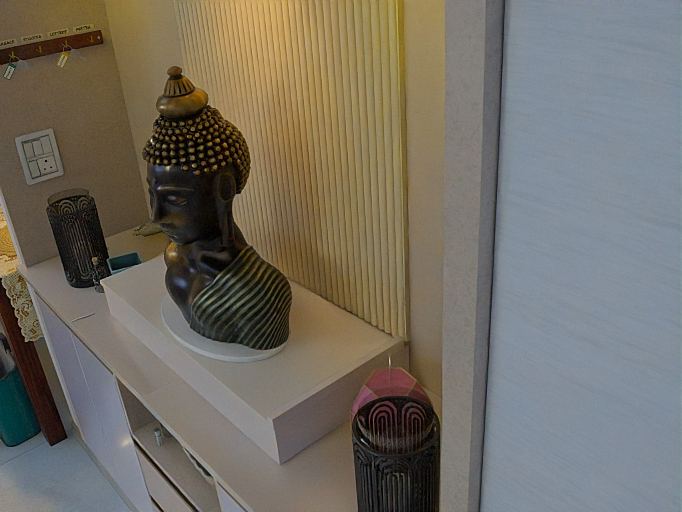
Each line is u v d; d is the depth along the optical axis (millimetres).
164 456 1646
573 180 471
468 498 681
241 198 1674
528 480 627
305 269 1560
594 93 435
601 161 449
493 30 465
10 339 2268
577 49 432
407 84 1119
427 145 1136
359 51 1155
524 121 485
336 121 1278
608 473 546
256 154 1538
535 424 592
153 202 1288
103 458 2189
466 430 640
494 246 556
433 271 1243
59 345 2045
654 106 407
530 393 583
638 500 531
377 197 1270
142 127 2012
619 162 439
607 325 494
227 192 1276
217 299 1323
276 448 1213
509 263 546
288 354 1358
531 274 533
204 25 1505
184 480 1571
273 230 1614
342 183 1340
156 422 1758
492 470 663
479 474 679
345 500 1148
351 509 1130
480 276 556
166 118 1244
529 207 510
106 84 1987
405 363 1398
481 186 515
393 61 1103
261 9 1326
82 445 2475
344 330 1421
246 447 1277
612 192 451
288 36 1292
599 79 428
